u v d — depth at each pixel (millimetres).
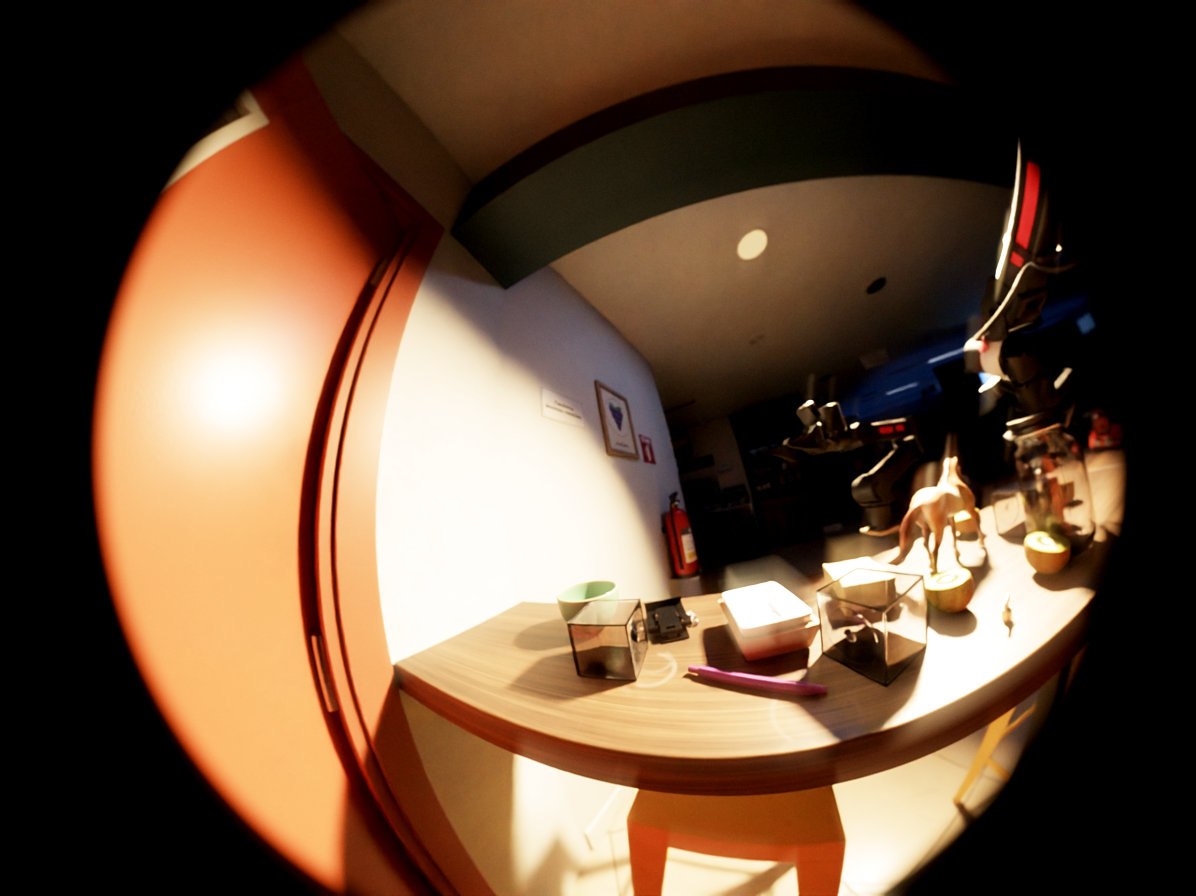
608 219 625
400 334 378
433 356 471
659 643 281
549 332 1008
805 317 1850
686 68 333
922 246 854
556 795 340
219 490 104
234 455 125
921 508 188
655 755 113
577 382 1091
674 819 143
